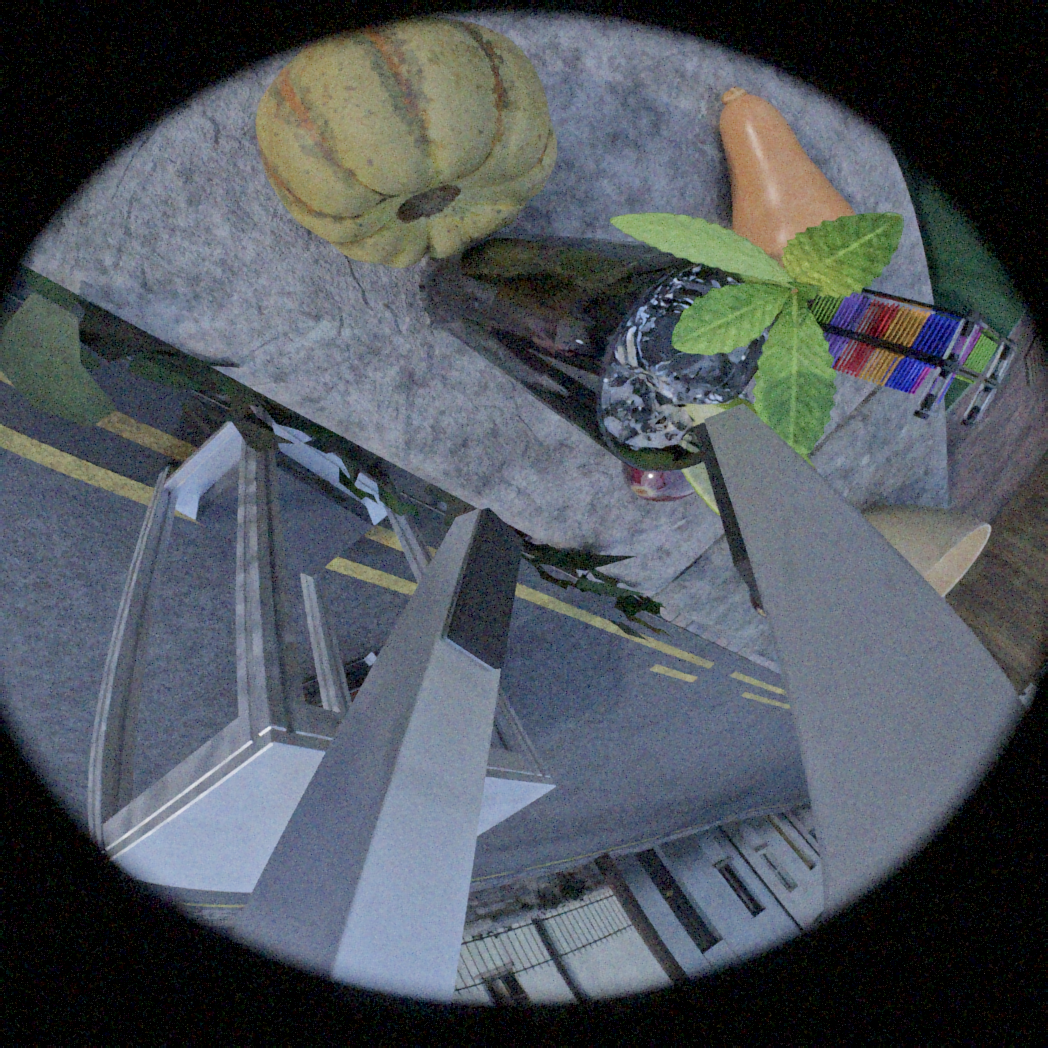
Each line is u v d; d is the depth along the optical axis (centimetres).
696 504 41.1
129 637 63.7
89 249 15.8
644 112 20.6
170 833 36.5
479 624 7.8
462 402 26.6
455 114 11.0
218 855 41.8
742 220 23.6
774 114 19.7
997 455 343.3
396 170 11.7
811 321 9.1
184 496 100.4
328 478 112.2
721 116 21.1
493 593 8.4
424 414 26.2
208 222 17.1
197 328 19.4
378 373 23.8
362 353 22.9
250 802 37.8
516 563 9.5
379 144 11.0
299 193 12.8
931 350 24.2
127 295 17.4
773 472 5.8
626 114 20.4
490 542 9.0
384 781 5.5
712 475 6.5
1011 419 316.1
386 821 5.2
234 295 19.2
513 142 12.5
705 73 20.1
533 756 66.8
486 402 27.2
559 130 19.8
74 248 15.5
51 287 26.2
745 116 20.0
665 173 22.9
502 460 30.1
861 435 45.9
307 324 21.1
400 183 12.3
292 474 98.2
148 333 20.5
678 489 28.9
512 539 9.7
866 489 53.6
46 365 17.5
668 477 28.4
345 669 172.3
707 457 6.8
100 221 15.3
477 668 7.6
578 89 18.9
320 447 29.7
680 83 20.1
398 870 5.0
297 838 5.5
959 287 75.9
